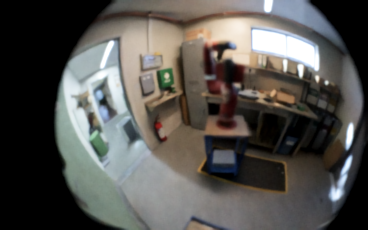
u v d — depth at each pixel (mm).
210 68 743
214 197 983
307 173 944
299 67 947
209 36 1309
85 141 703
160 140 1696
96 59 825
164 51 1337
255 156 1480
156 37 1046
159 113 1676
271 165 1278
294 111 939
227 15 1020
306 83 1086
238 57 1442
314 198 516
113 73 2372
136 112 1201
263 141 1531
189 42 1224
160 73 1334
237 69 660
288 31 742
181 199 947
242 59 1434
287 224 434
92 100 1716
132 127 1859
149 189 995
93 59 690
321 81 750
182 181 1172
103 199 255
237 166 1085
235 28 1153
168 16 874
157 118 1653
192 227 449
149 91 1298
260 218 655
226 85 719
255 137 1633
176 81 1886
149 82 1248
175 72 1780
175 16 939
